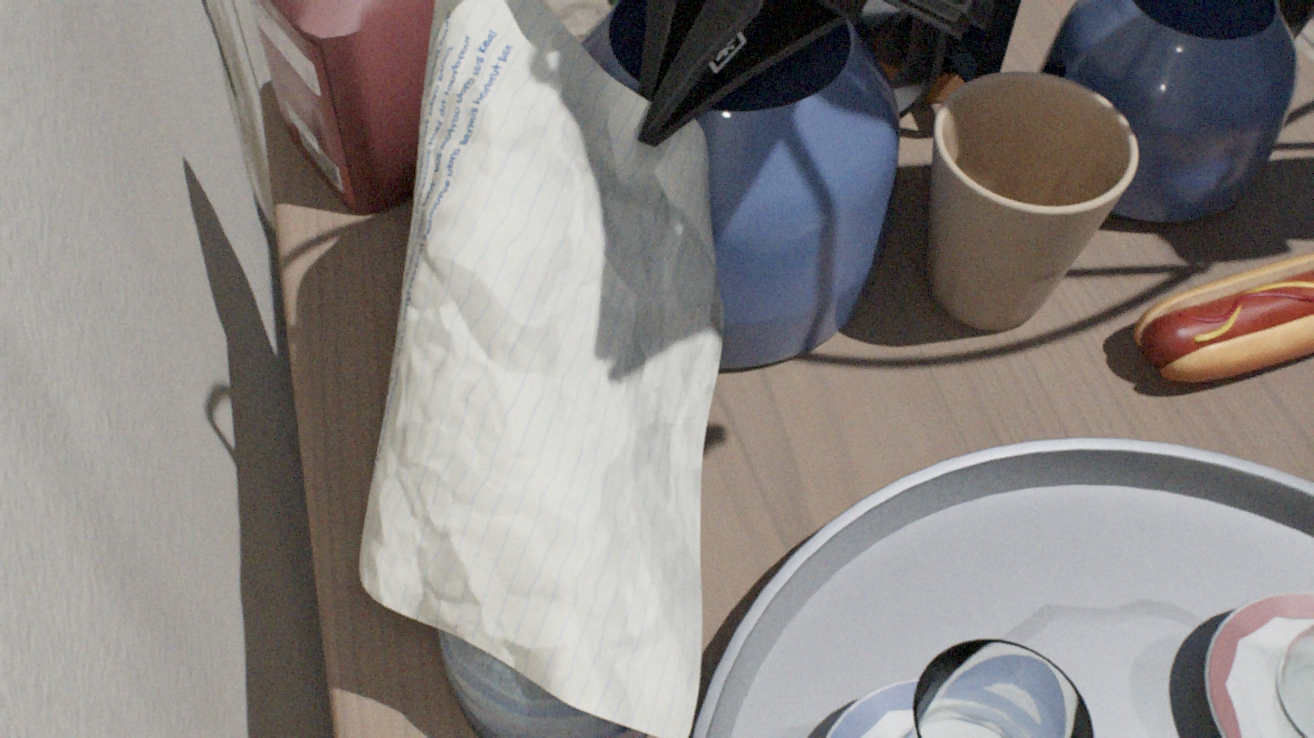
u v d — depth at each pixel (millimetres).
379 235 619
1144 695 470
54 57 457
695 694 418
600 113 432
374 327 581
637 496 418
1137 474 526
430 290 395
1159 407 562
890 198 549
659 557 420
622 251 424
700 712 443
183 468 540
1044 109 553
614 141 435
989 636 484
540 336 393
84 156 473
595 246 413
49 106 436
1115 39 587
